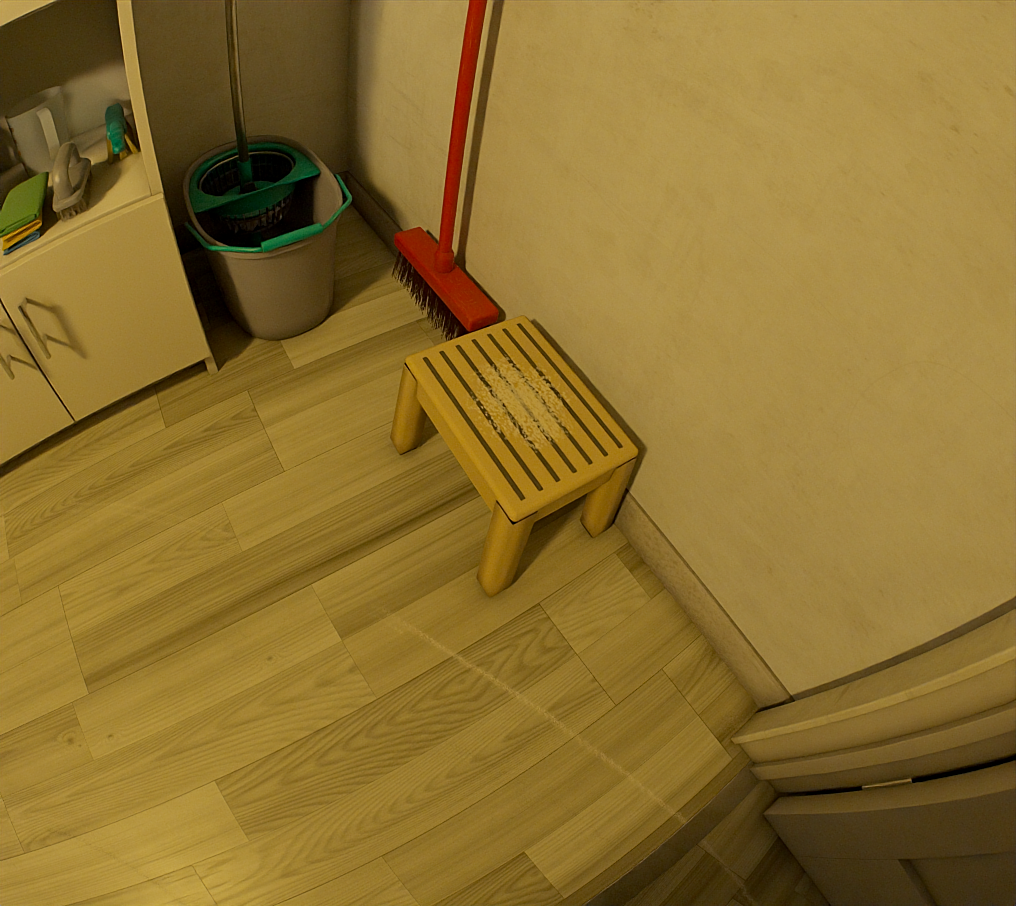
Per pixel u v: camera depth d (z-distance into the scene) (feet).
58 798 1.498
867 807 1.399
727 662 2.474
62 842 1.369
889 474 1.428
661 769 2.158
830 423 1.569
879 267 1.211
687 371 2.044
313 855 1.719
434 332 3.445
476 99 2.329
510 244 2.660
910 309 1.178
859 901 1.480
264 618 2.297
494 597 2.552
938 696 1.180
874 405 1.399
